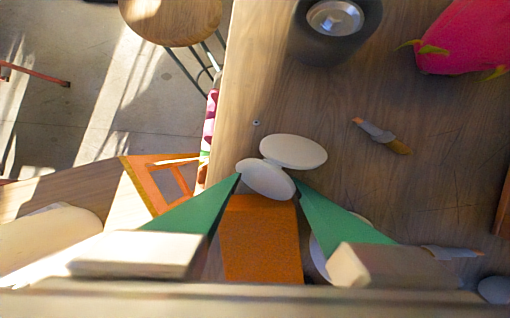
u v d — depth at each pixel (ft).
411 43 0.348
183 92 3.190
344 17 0.277
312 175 0.418
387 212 0.420
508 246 0.420
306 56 0.300
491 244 0.420
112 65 3.183
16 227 0.711
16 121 3.303
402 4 0.385
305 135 0.411
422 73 0.395
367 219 0.423
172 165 2.821
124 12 1.152
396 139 0.369
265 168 0.272
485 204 0.413
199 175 0.598
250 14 0.394
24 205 0.941
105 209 0.932
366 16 0.261
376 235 0.165
